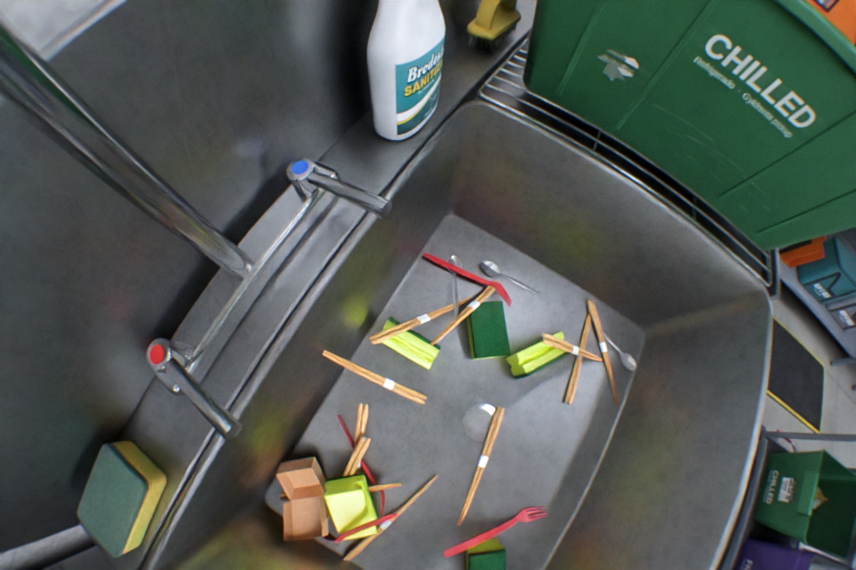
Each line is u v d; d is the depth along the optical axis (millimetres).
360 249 291
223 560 259
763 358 257
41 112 57
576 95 324
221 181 204
